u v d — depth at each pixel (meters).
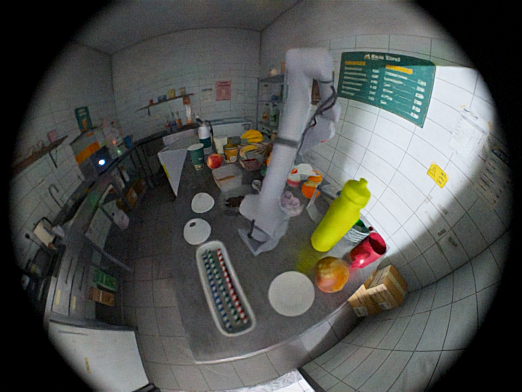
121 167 1.016
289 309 0.217
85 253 0.255
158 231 1.257
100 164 0.636
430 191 0.302
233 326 0.186
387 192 0.645
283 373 0.337
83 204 0.331
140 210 1.461
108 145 0.787
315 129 0.350
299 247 0.349
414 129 0.303
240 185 0.551
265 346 0.154
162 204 1.594
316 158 1.308
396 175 0.544
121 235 0.910
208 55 1.106
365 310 0.565
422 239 0.363
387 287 0.446
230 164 0.689
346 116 0.776
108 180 0.694
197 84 1.469
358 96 0.578
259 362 0.433
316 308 0.219
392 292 0.405
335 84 0.696
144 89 1.013
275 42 0.916
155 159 2.050
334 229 0.255
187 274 0.267
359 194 0.186
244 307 0.221
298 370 0.335
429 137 0.220
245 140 1.033
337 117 0.291
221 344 0.149
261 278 0.282
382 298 0.461
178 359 0.316
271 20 0.575
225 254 0.297
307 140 0.397
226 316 0.197
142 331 0.385
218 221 0.405
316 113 0.205
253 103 2.150
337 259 0.263
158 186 1.912
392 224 0.627
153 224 1.318
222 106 1.978
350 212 0.217
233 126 1.861
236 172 0.629
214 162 0.595
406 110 0.295
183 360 0.325
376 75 0.336
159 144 1.525
